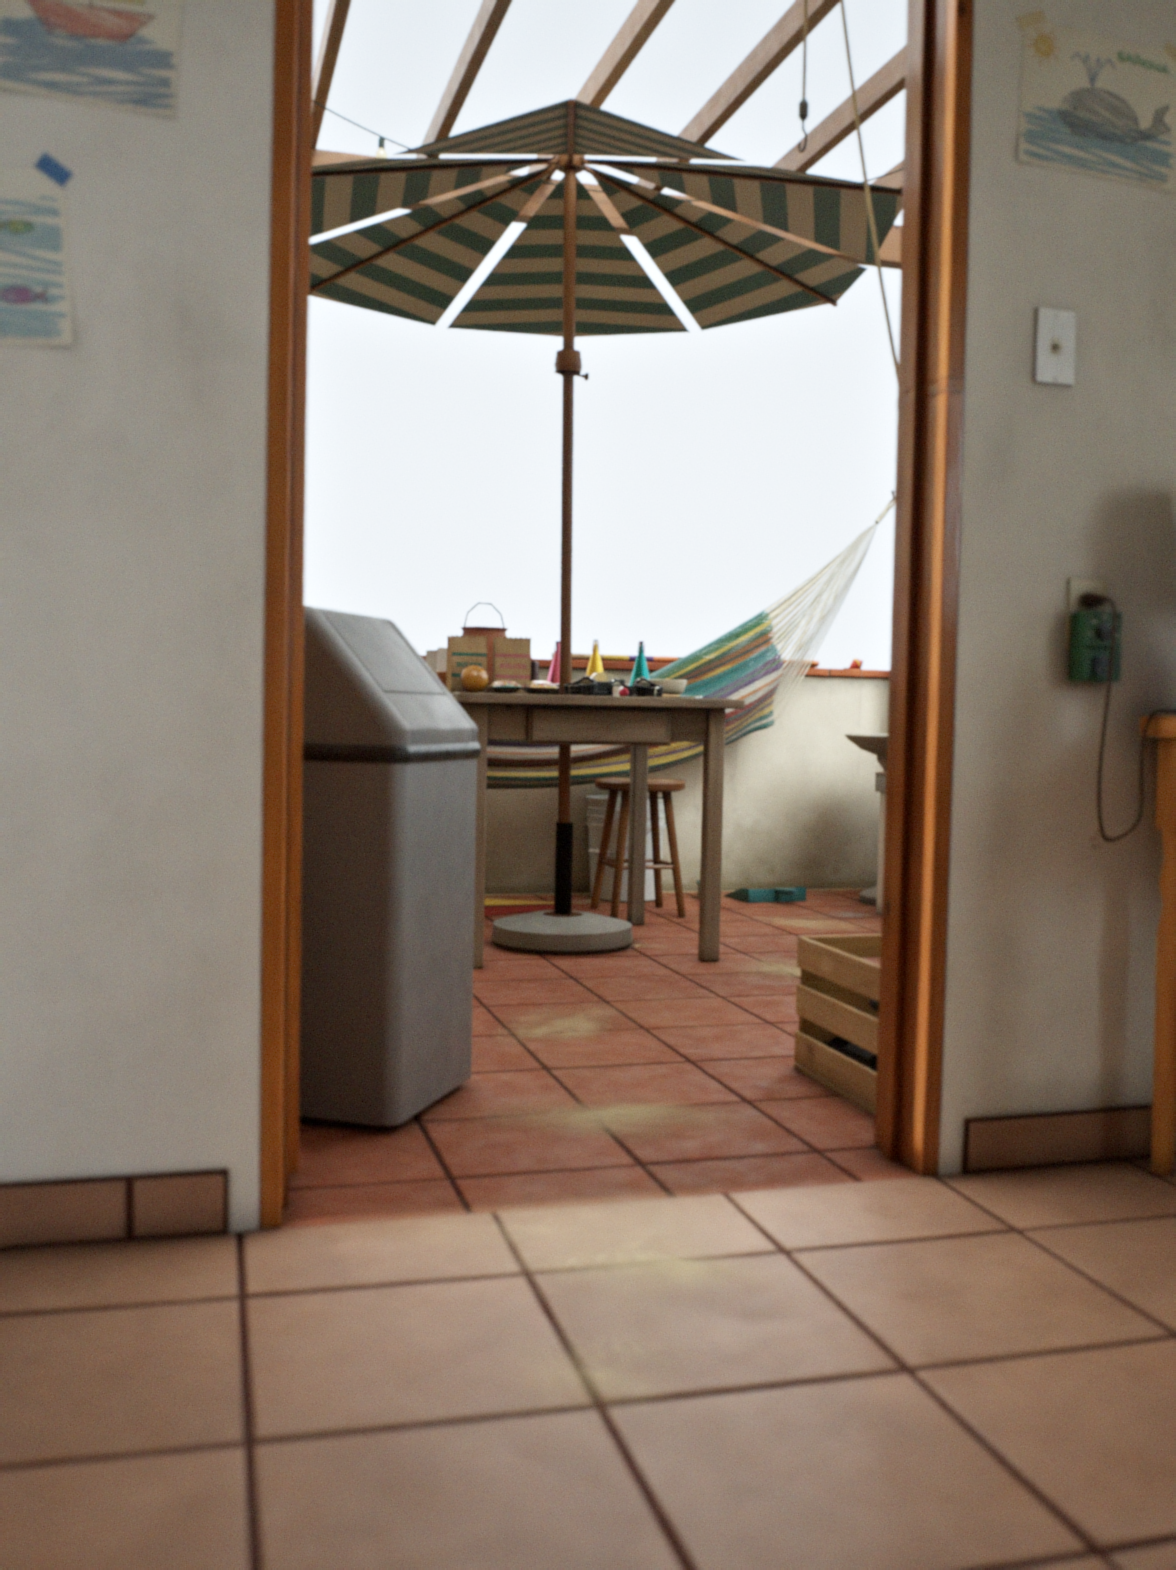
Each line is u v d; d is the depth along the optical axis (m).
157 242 1.743
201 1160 1.815
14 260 1.697
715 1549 1.150
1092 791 2.164
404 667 2.443
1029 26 2.068
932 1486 1.252
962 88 2.043
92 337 1.728
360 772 2.246
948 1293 1.680
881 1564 1.132
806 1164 2.161
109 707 1.756
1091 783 2.163
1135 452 2.156
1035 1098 2.164
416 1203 1.952
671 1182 2.066
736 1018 3.196
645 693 3.828
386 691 2.299
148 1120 1.794
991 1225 1.911
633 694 4.069
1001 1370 1.480
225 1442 1.303
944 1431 1.351
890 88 4.248
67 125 1.706
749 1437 1.334
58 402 1.721
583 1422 1.357
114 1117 1.782
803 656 5.431
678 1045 2.923
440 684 2.540
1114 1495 1.238
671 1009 3.279
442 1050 2.431
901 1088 2.175
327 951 2.274
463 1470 1.264
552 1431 1.338
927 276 2.114
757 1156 2.203
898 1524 1.190
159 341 1.750
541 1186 2.036
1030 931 2.146
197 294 1.760
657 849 4.945
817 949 2.656
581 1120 2.371
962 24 2.038
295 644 1.989
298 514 1.982
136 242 1.736
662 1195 2.009
